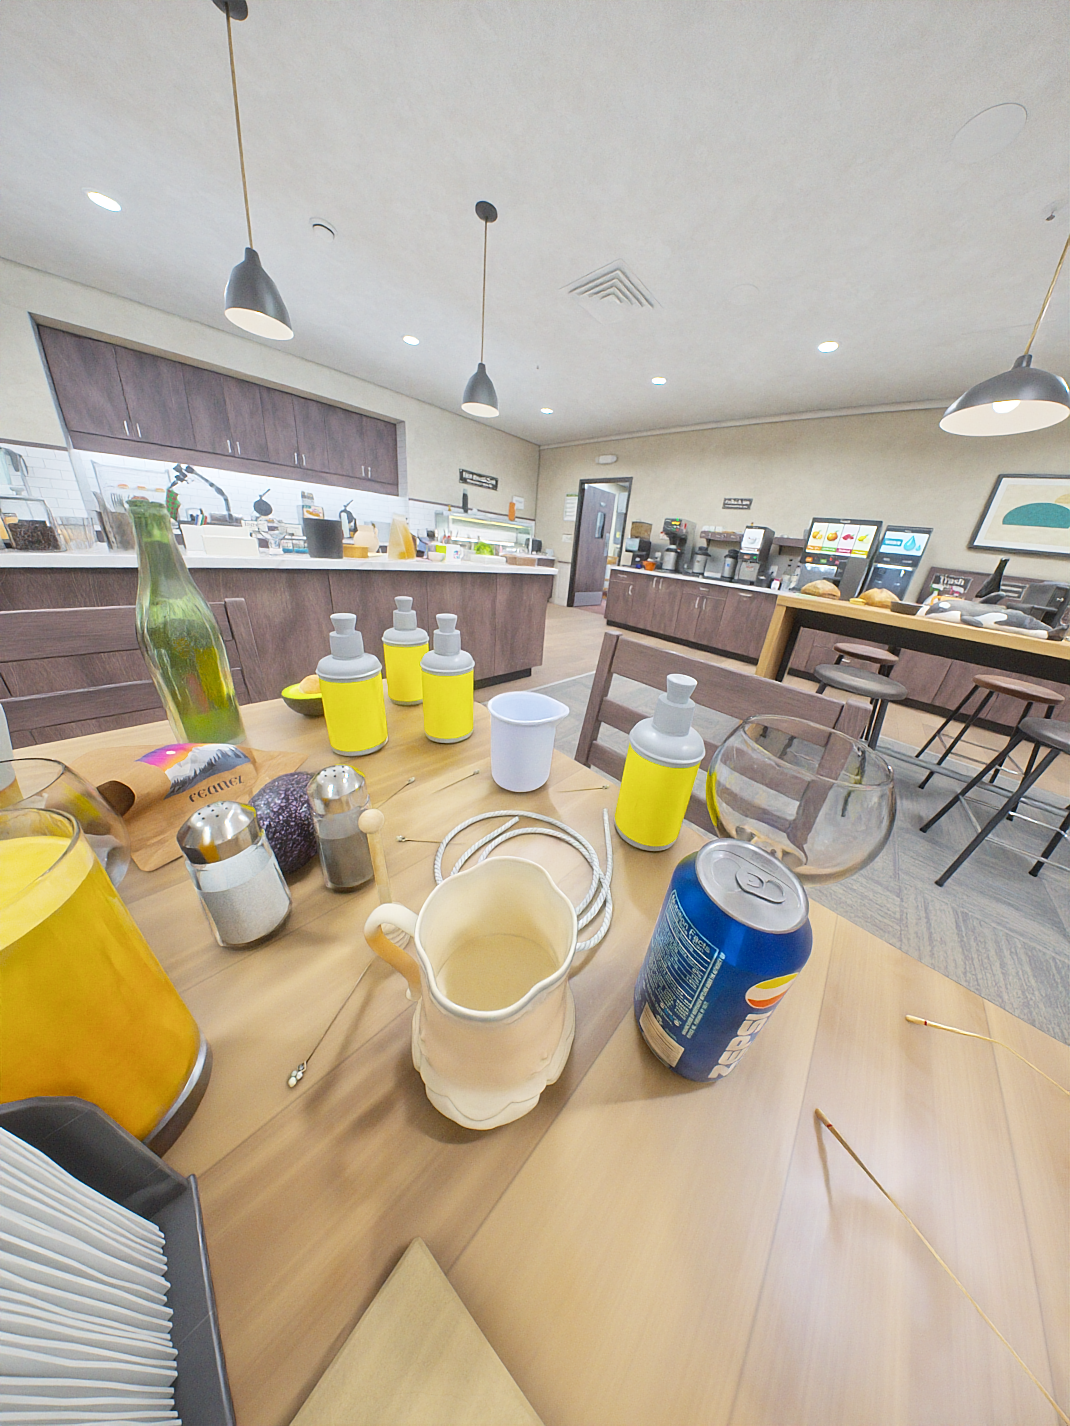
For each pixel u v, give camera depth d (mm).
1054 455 2560
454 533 5512
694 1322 107
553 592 6676
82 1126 88
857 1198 135
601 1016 194
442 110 1289
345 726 377
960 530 3027
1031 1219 129
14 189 1640
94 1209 86
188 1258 104
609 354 3027
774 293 2076
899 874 1263
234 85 1046
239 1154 130
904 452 3159
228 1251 109
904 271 1759
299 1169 129
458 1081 137
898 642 1610
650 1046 174
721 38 1001
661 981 162
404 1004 188
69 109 1278
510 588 2342
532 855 298
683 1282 114
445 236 1925
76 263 2214
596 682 685
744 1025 142
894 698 1283
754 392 3355
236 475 3936
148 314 2716
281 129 1379
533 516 6531
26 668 997
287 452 3915
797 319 2270
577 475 5734
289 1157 132
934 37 911
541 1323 104
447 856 286
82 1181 91
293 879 249
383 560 1741
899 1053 185
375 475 4664
